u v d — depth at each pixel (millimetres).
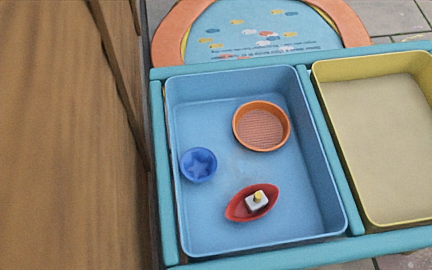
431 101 1035
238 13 1764
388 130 1003
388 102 1047
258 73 996
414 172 941
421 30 1753
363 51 1035
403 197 909
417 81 1083
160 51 1587
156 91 940
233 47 1651
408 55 1038
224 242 854
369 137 992
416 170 943
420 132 999
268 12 1775
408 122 1011
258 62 1001
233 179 936
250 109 1038
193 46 1646
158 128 884
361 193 910
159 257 1192
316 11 1790
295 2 1818
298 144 992
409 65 1077
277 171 951
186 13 1719
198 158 951
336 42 1688
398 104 1043
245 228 872
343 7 1773
